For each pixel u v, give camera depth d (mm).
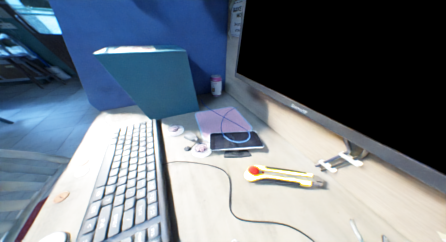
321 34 127
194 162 290
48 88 2074
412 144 100
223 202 226
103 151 315
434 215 156
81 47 315
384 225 203
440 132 87
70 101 1720
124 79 285
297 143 322
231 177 265
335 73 128
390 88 99
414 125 96
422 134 94
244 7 208
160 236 176
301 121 285
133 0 287
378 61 100
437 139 89
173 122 419
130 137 333
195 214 211
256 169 257
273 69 200
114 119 426
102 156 303
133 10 299
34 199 361
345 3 104
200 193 238
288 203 226
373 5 92
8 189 328
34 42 2140
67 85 2197
